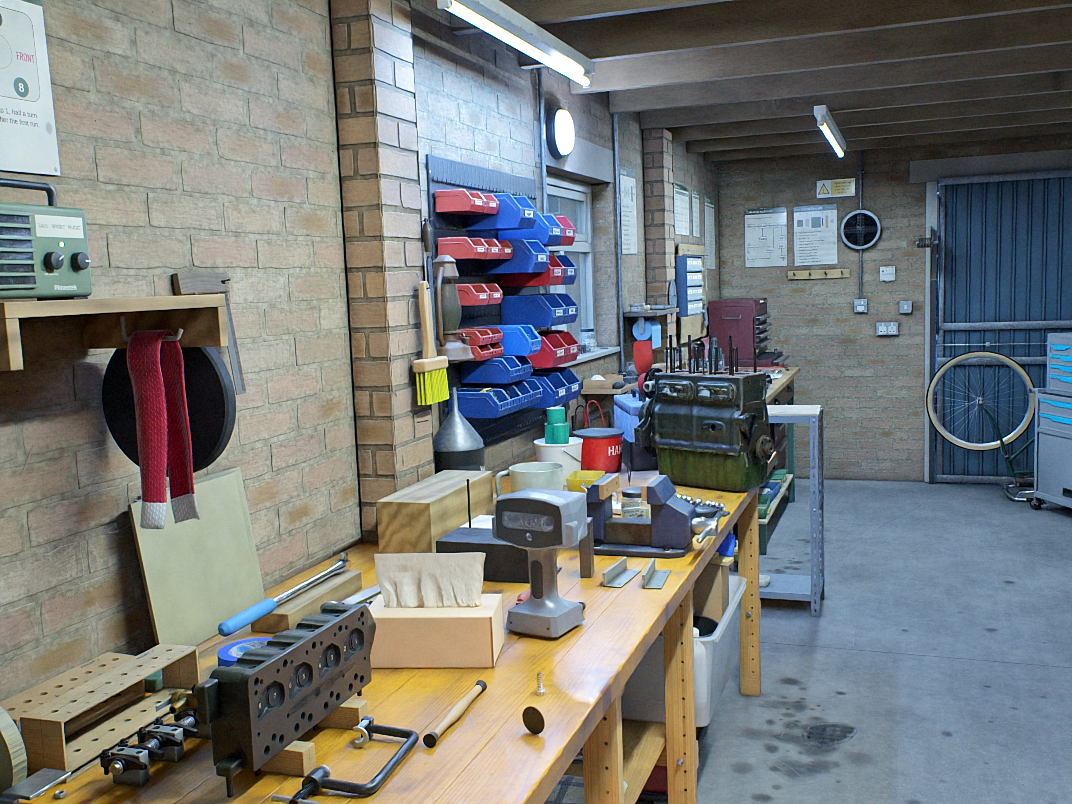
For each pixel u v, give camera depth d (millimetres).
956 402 7306
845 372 7539
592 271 4993
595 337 5045
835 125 5491
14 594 1662
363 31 2525
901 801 3026
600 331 5045
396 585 1837
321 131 2513
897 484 7404
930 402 7053
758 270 7652
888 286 7371
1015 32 3776
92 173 1815
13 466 1660
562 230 3611
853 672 3995
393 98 2628
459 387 3262
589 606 2092
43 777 1210
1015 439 6912
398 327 2662
